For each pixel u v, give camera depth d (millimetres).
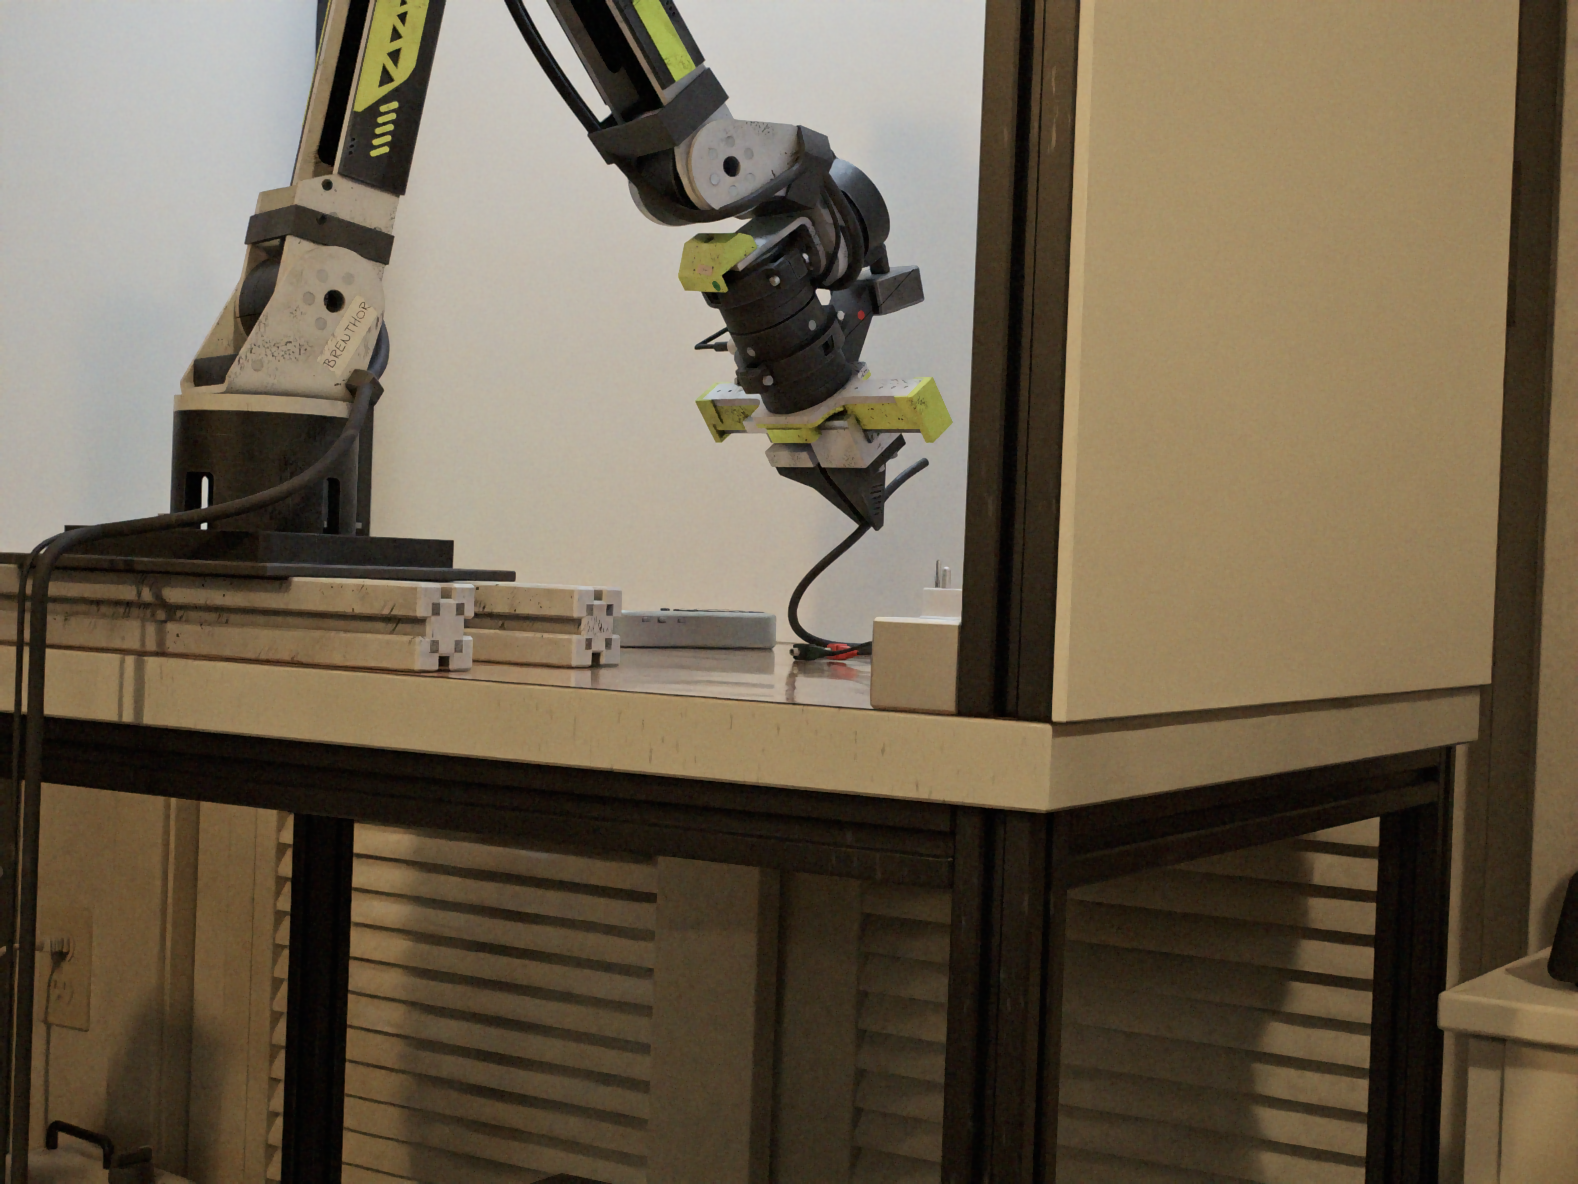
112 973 2175
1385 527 1199
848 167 1392
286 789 1090
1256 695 1047
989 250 891
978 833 902
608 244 1724
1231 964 1673
